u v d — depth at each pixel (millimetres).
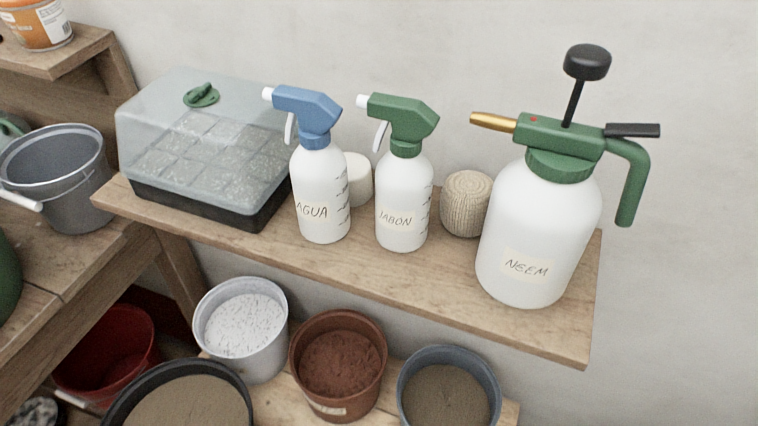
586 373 929
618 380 906
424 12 564
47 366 857
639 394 911
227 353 1028
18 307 779
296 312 1221
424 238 650
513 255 528
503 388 1088
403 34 593
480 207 616
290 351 981
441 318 586
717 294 682
